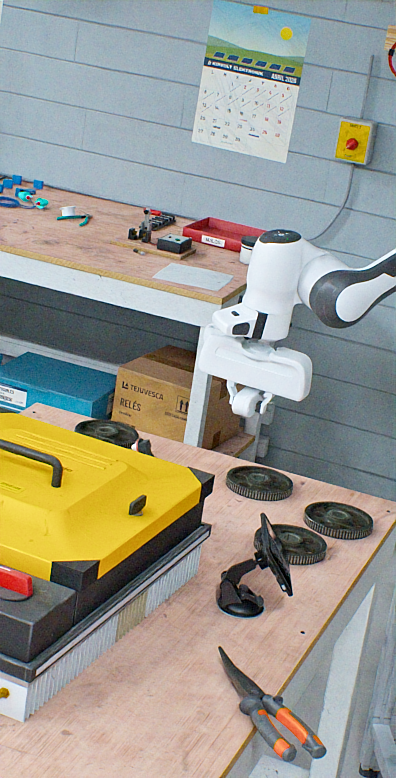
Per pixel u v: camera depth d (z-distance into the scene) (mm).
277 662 2037
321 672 3667
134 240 4177
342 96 4298
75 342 4823
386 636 3174
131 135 4563
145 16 4446
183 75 4453
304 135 4369
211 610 2150
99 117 4585
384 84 4246
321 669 3680
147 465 2204
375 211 4353
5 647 1797
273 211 4465
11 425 2275
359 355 4488
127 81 4521
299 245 2519
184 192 4551
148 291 3875
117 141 4584
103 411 4383
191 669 1988
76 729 1817
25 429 2268
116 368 4750
